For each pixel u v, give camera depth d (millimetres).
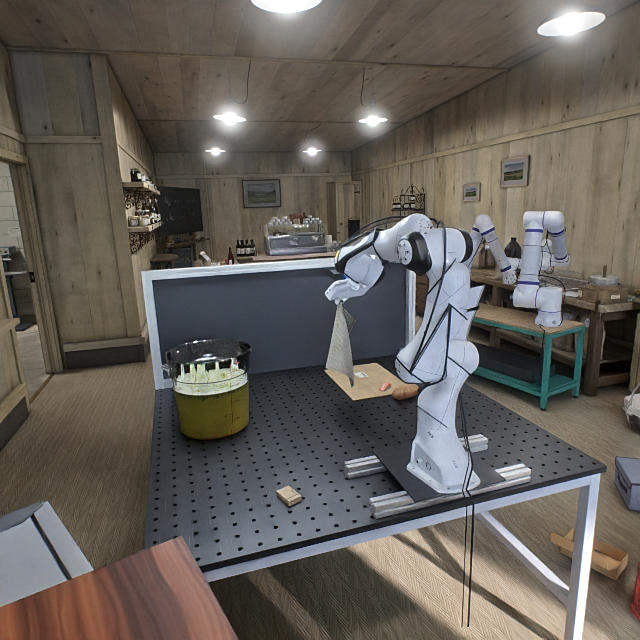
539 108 5120
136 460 3104
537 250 3682
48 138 4490
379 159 9468
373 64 5104
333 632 1805
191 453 1667
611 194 4348
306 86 5843
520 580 2020
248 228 10750
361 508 1334
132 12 3706
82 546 2319
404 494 1326
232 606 1939
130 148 5946
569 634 1667
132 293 4986
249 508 1351
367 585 2022
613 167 4301
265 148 10104
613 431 3268
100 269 4873
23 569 1002
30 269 4614
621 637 1744
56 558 1053
